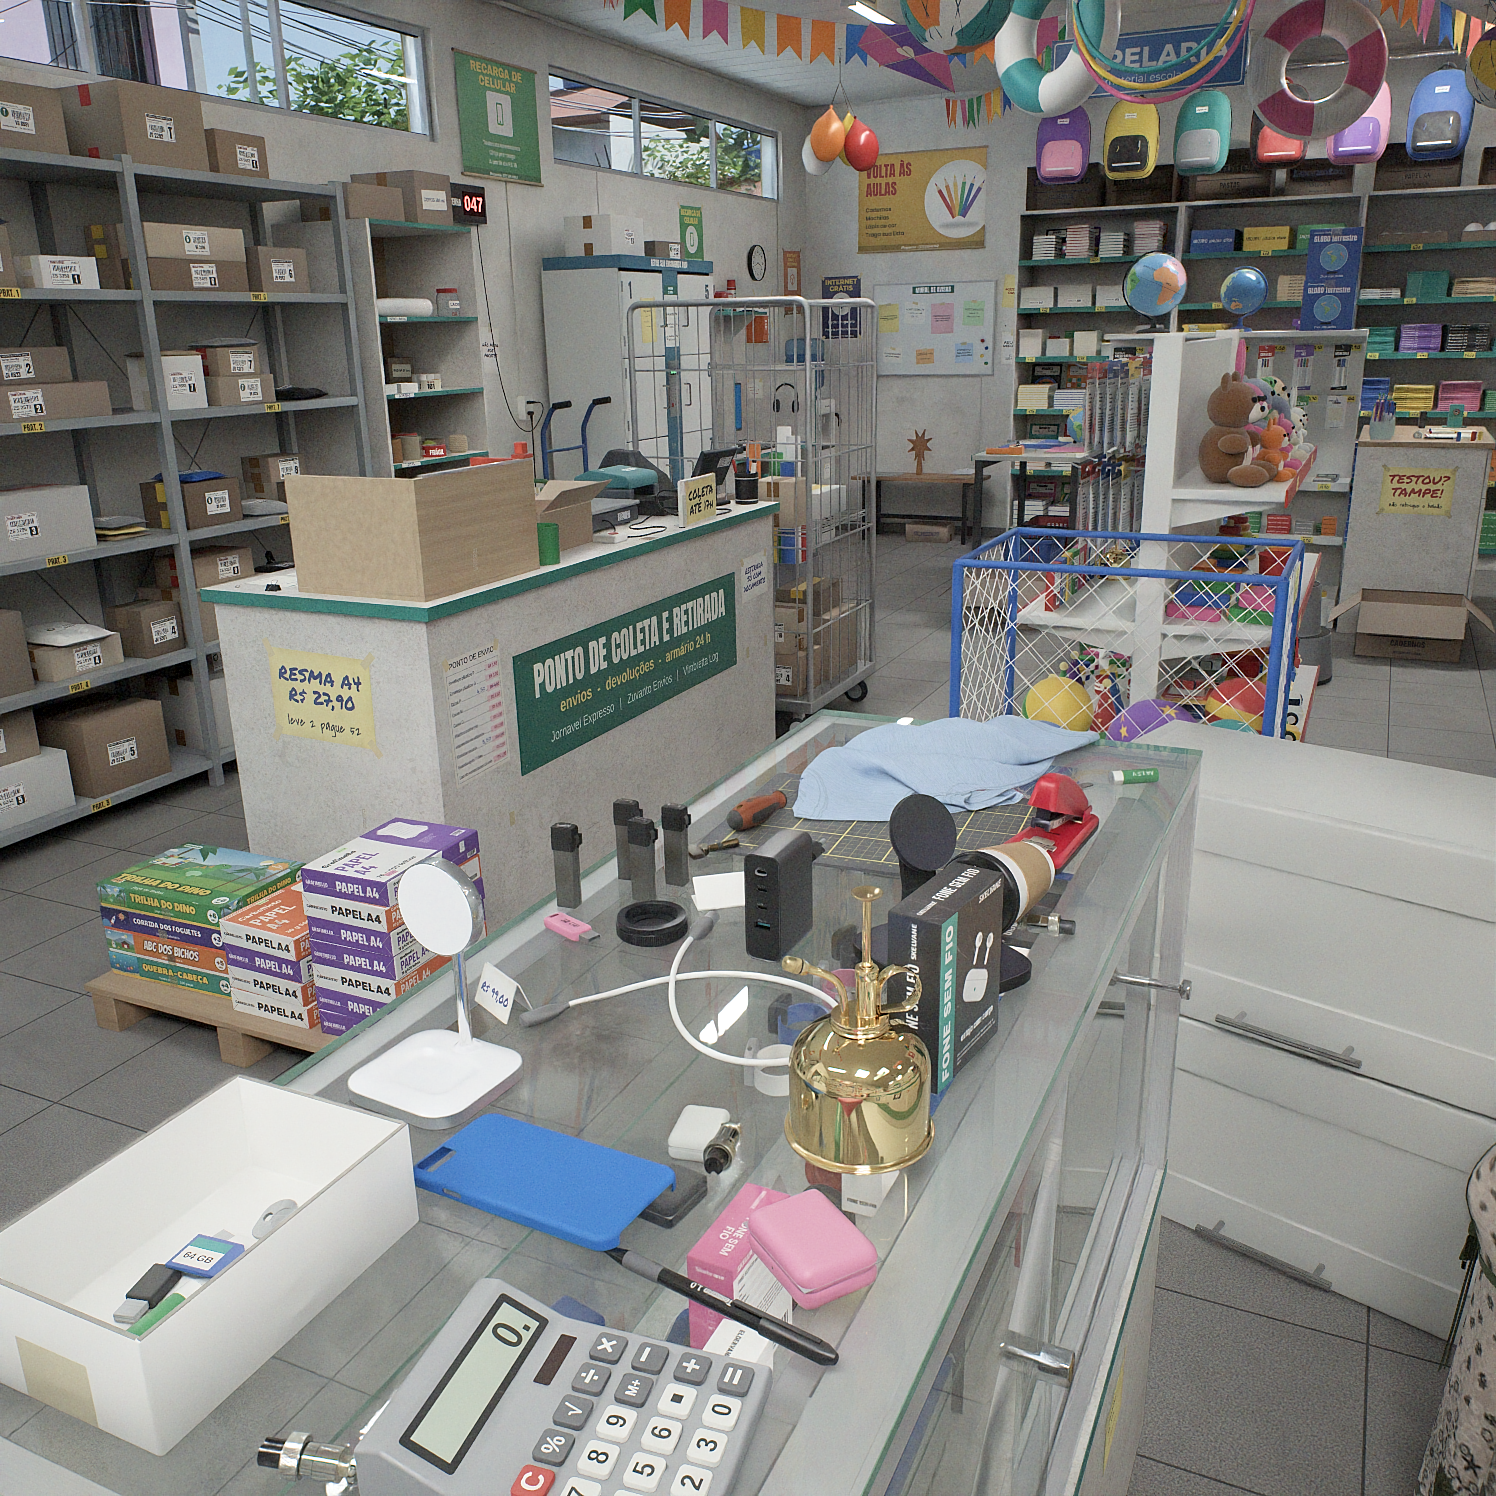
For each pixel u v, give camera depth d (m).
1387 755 4.537
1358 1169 1.975
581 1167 0.722
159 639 4.246
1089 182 8.108
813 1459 0.558
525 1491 0.516
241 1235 0.675
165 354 4.312
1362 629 5.747
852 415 9.551
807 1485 0.546
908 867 0.962
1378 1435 1.784
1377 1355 1.921
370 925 2.531
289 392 4.665
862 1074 0.720
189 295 4.154
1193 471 3.166
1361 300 7.631
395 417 5.671
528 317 6.470
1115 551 3.444
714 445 5.290
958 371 9.128
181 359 4.201
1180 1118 2.162
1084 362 8.752
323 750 3.052
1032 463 8.725
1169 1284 2.071
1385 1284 1.983
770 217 8.778
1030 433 9.005
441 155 5.765
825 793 1.291
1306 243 7.684
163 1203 0.691
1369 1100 1.931
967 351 9.062
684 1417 0.554
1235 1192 2.126
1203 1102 2.126
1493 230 7.293
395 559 2.840
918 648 6.179
